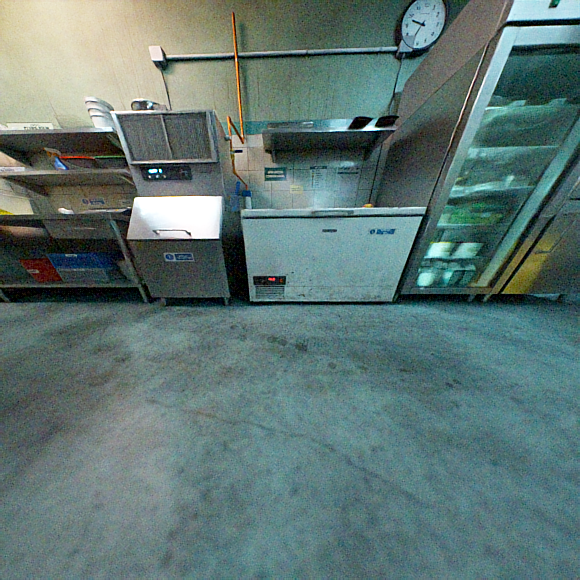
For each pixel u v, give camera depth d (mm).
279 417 473
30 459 386
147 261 1127
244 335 893
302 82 1218
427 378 604
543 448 398
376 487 337
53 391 563
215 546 273
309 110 1287
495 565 255
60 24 1120
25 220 1109
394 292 1242
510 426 446
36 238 1649
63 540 280
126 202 1615
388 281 1200
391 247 1087
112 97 1278
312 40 1127
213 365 676
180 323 1032
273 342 828
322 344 809
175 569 254
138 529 290
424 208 973
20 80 1247
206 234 1034
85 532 287
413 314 1132
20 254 1547
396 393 545
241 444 411
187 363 689
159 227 1053
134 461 380
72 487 341
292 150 1402
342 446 405
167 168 1064
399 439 418
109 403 519
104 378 616
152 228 1053
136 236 1044
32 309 1274
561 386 566
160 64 1175
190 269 1147
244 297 1511
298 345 803
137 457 388
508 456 384
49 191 1587
